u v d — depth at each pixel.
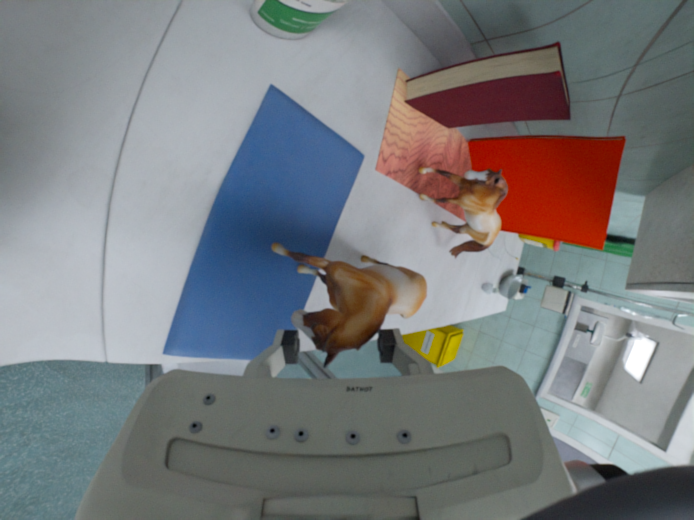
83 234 0.150
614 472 0.064
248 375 0.120
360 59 0.278
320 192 0.283
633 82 0.246
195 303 0.220
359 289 0.186
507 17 0.233
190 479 0.061
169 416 0.085
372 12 0.270
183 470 0.066
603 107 0.297
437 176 0.430
